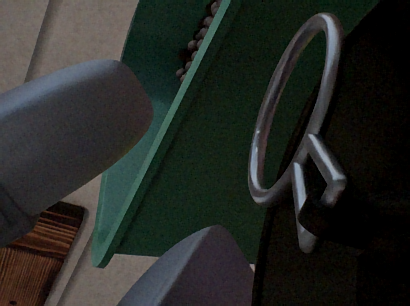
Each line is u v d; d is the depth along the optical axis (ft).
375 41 0.322
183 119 1.050
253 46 0.973
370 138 0.336
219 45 0.932
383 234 0.264
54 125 0.476
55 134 0.477
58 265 2.744
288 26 0.956
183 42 1.724
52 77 0.493
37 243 2.651
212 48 0.935
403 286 0.293
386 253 0.265
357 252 0.272
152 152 1.076
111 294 2.989
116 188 1.423
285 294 0.345
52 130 0.477
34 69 2.165
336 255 0.339
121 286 2.948
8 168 0.479
